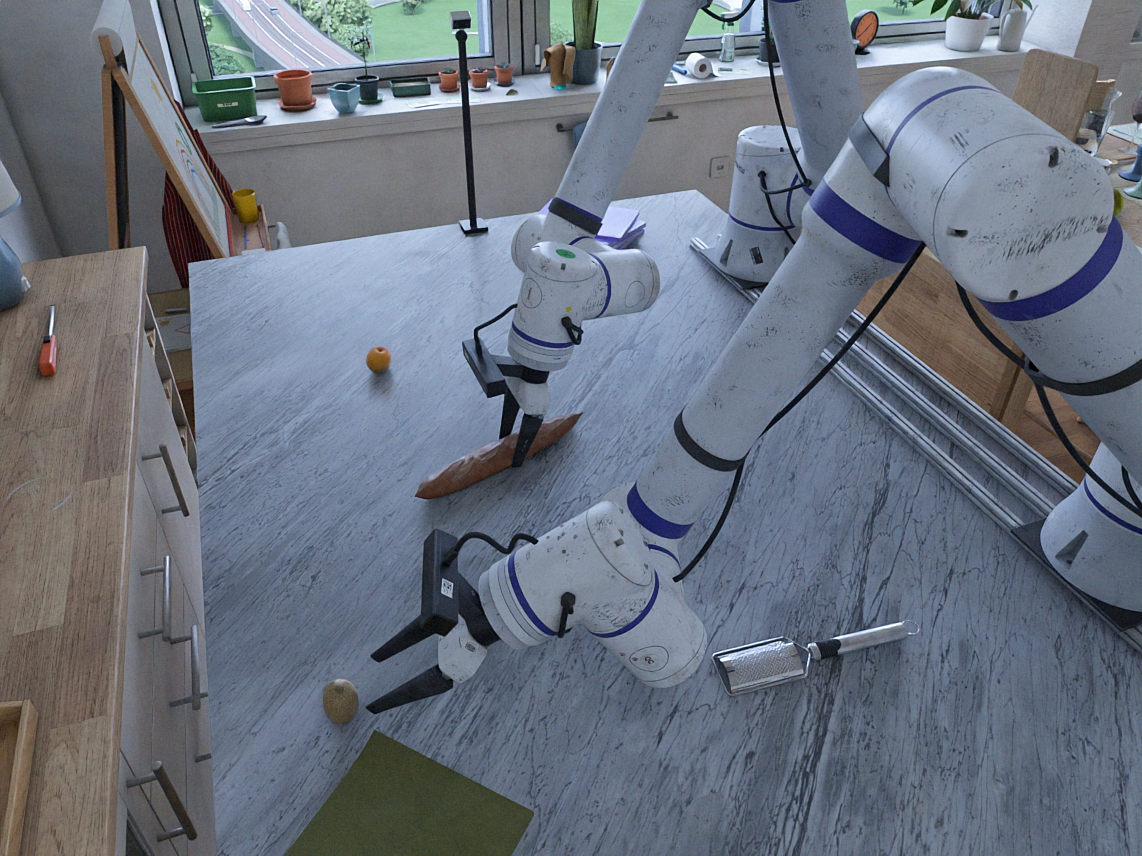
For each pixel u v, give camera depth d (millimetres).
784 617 1142
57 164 2939
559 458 1405
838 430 1474
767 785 949
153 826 1084
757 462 1402
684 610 960
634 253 1325
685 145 3769
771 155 1712
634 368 1622
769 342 869
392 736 993
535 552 897
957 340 2226
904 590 1182
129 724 1079
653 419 1493
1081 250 618
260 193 3239
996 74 4151
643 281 1308
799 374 890
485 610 900
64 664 1052
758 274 1843
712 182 3926
